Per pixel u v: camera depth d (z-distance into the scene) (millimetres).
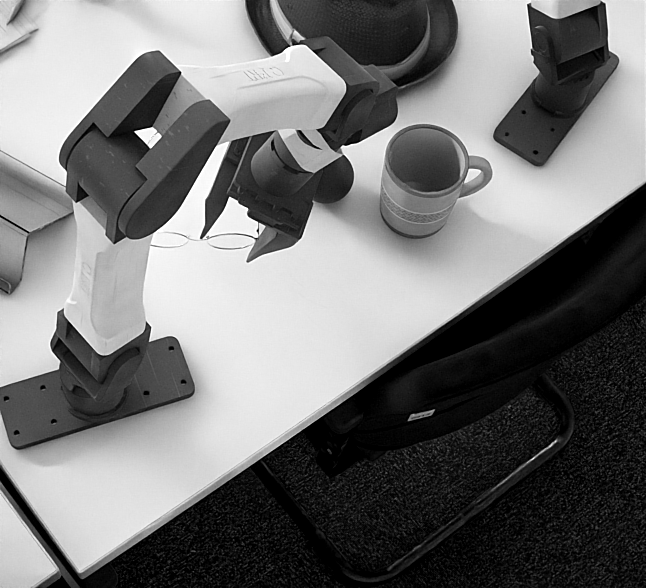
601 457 2187
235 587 2048
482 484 2152
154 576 2045
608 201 1554
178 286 1465
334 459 1635
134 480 1365
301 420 1408
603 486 2165
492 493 2116
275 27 1624
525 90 1601
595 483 2166
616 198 1557
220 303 1460
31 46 1591
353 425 1506
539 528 2126
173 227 1496
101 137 1066
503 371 1361
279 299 1467
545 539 2118
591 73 1549
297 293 1472
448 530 2084
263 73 1134
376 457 1719
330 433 1584
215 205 1357
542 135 1574
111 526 1341
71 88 1568
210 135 1042
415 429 1664
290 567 2069
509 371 1364
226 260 1483
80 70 1580
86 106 1558
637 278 1415
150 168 1045
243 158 1357
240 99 1089
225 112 1065
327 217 1516
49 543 1413
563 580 2090
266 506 2110
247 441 1393
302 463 2145
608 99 1619
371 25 1522
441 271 1497
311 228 1508
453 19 1636
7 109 1549
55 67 1579
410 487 2141
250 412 1407
